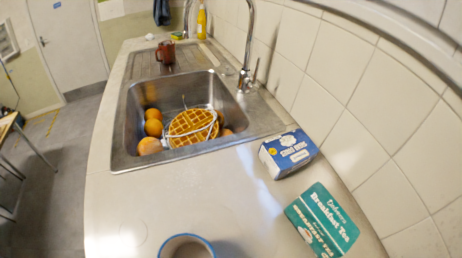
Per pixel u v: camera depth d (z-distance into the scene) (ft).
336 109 1.158
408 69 0.558
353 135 1.042
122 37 5.498
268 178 1.214
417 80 0.517
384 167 0.805
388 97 0.725
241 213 1.020
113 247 0.756
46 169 3.715
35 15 2.979
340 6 0.795
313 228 0.773
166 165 1.235
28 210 2.584
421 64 0.469
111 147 1.279
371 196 0.907
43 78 4.684
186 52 2.779
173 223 0.938
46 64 4.434
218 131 1.837
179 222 0.948
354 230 0.683
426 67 0.445
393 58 0.632
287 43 1.493
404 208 0.630
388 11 0.681
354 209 1.005
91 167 1.128
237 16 2.245
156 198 1.043
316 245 0.771
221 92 2.206
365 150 0.952
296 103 1.604
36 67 4.210
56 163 3.964
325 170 1.271
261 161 1.319
